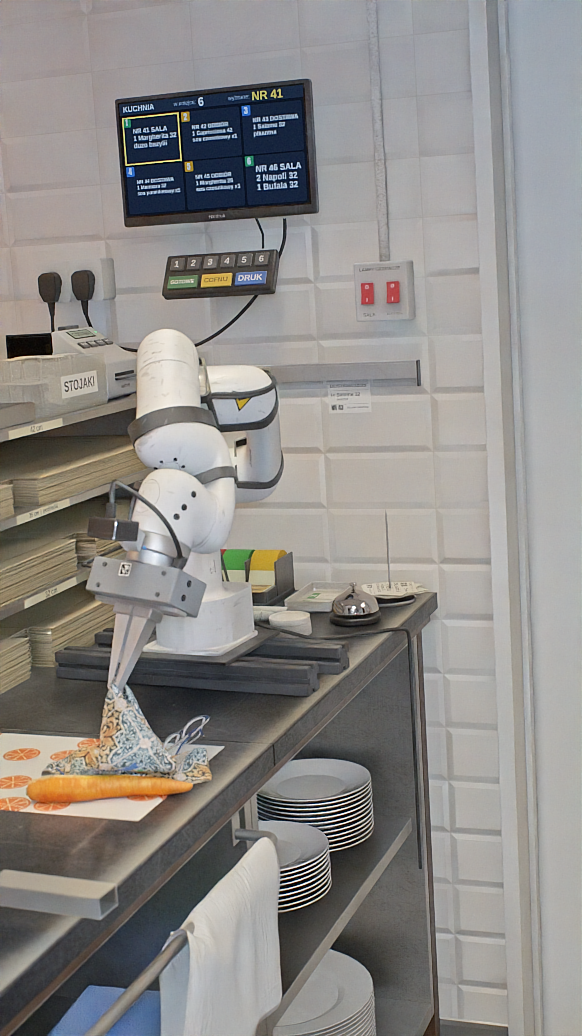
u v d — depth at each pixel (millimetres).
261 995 1677
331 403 2582
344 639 2297
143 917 1886
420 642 2588
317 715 1974
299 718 1913
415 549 2582
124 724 1656
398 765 2599
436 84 2422
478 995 2697
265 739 1837
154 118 2546
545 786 2693
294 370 2579
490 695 2583
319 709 1981
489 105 2386
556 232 2506
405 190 2472
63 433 2759
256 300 2598
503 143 2480
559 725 2663
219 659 2050
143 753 1644
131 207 2591
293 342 2589
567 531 2594
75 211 2685
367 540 2609
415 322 2508
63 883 1311
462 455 2522
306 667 2004
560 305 2527
